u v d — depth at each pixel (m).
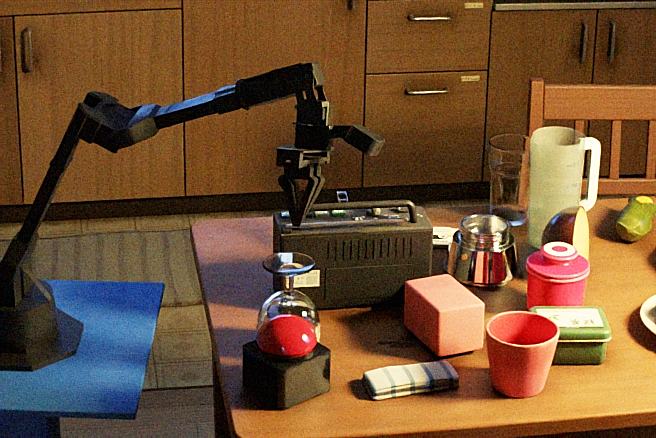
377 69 4.465
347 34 4.409
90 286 2.742
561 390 2.372
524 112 4.590
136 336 2.584
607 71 4.579
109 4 4.265
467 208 2.969
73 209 4.563
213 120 4.448
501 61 4.514
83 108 2.344
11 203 4.449
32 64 4.262
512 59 4.517
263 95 2.314
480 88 4.538
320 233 2.535
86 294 2.714
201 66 4.378
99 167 4.449
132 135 2.336
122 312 2.658
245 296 2.633
